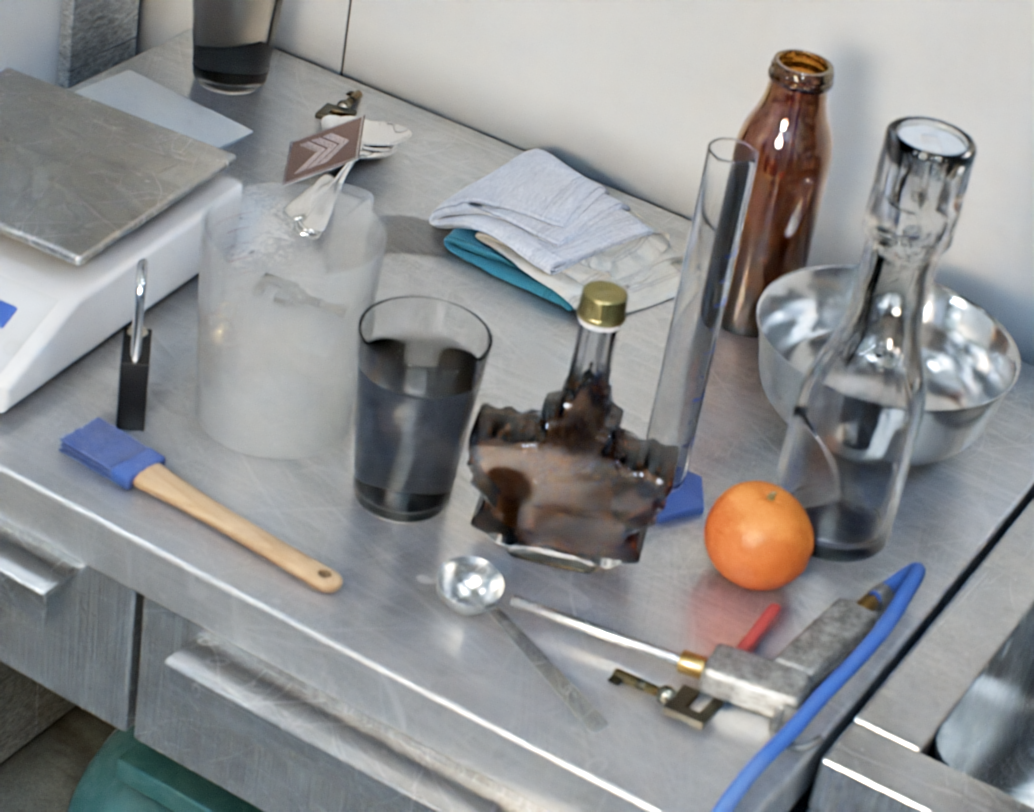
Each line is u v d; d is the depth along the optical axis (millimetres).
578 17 1874
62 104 1712
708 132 1856
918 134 1417
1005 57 1701
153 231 1634
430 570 1471
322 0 1997
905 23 1731
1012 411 1719
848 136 1794
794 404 1601
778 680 1399
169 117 1892
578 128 1918
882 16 1738
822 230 1840
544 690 1394
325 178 1810
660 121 1875
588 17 1869
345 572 1457
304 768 1423
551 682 1389
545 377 1667
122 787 2055
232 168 1845
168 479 1491
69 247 1554
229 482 1515
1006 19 1688
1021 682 1622
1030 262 1758
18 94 1715
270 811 1510
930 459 1603
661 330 1740
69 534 1484
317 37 2015
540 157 1876
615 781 1338
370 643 1406
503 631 1433
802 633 1443
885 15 1737
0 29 1946
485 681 1393
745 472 1607
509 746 1361
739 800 1317
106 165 1648
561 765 1347
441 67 1962
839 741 1394
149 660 1510
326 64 2022
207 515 1470
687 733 1380
